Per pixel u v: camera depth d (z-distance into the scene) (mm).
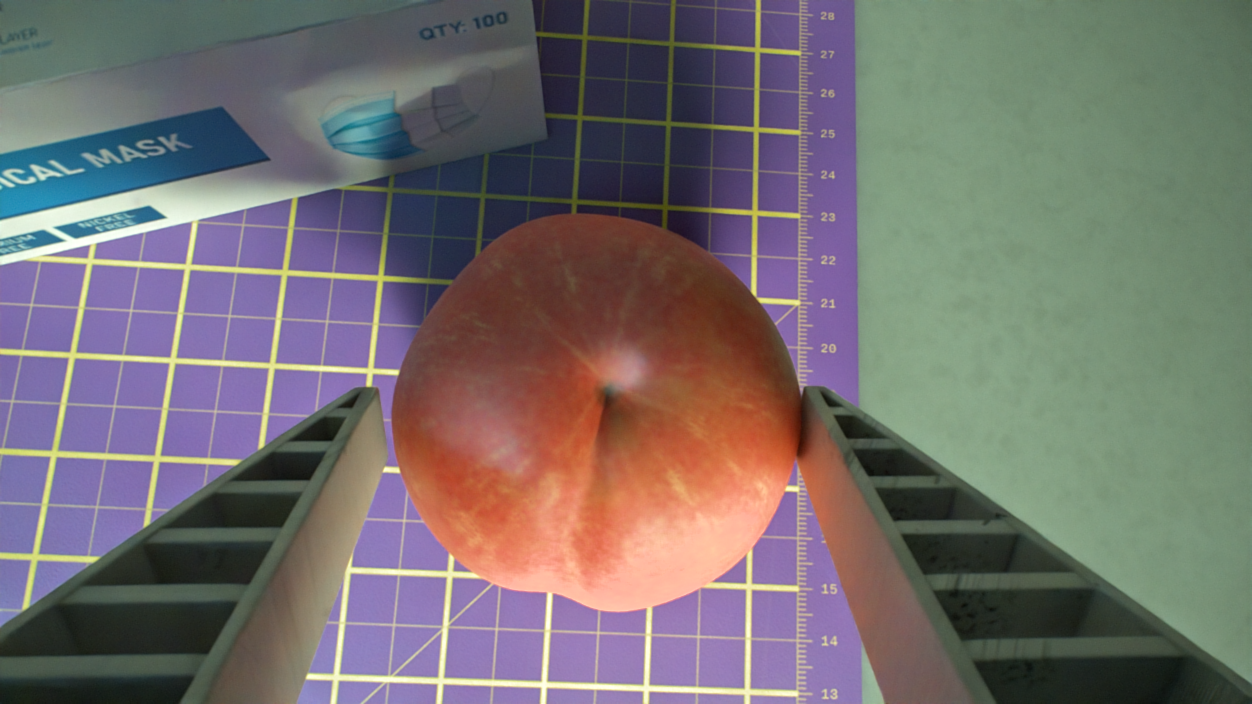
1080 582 107
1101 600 105
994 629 109
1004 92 239
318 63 163
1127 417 221
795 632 202
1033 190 233
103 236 208
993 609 107
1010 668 95
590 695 196
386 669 195
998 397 220
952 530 117
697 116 228
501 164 222
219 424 204
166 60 150
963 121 236
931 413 219
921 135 235
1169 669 96
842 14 237
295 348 209
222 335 208
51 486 199
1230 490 219
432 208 218
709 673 199
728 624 201
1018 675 96
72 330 206
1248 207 236
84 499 198
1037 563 114
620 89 228
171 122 169
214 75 158
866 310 223
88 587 101
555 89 227
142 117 165
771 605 203
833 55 234
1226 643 211
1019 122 237
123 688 90
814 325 218
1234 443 222
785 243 222
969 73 240
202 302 210
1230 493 219
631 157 224
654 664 198
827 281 220
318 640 121
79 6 149
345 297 212
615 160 224
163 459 201
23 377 203
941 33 242
